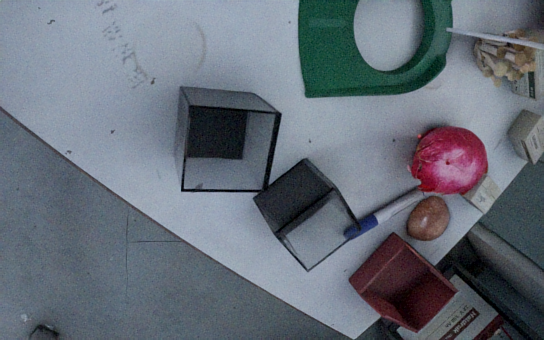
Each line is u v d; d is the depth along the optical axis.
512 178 0.574
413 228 0.506
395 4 0.366
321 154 0.416
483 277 1.975
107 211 1.169
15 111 0.293
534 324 1.576
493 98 0.474
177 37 0.315
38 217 1.097
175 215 0.391
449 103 0.448
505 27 0.428
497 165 0.541
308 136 0.401
